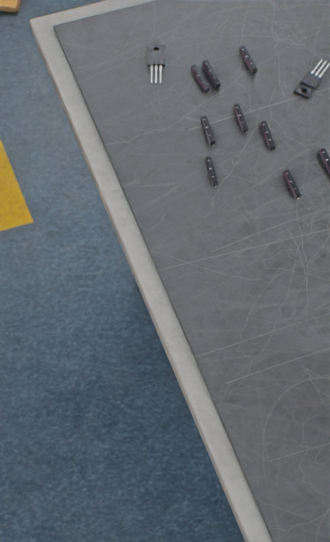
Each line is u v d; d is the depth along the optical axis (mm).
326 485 485
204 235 516
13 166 1416
